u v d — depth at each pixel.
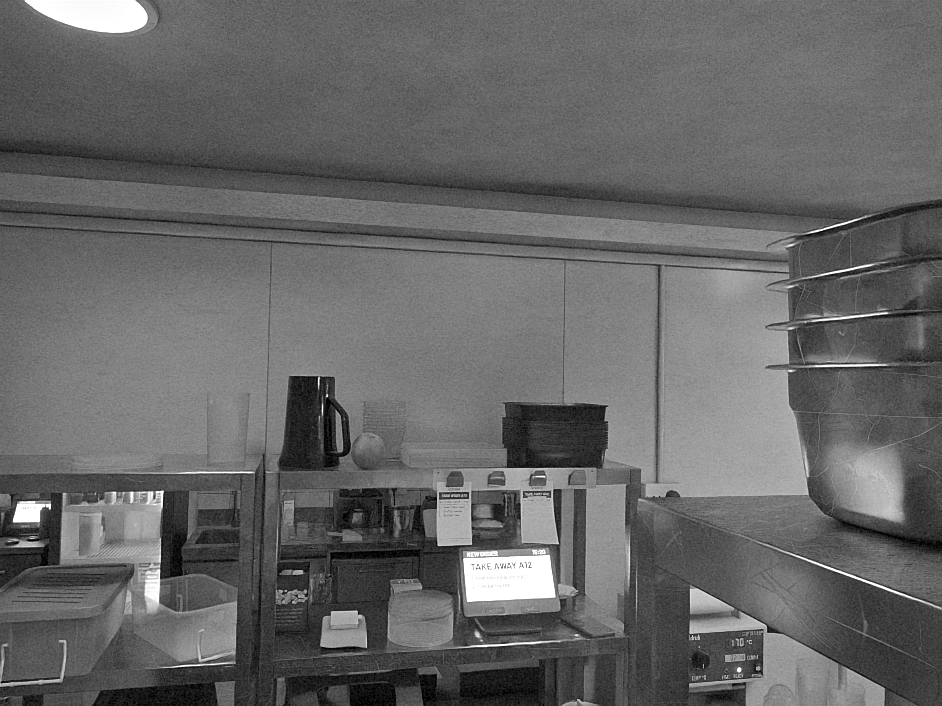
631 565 1.770
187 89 1.424
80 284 1.898
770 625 0.391
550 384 2.187
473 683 2.267
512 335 2.164
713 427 2.308
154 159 1.890
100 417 1.899
